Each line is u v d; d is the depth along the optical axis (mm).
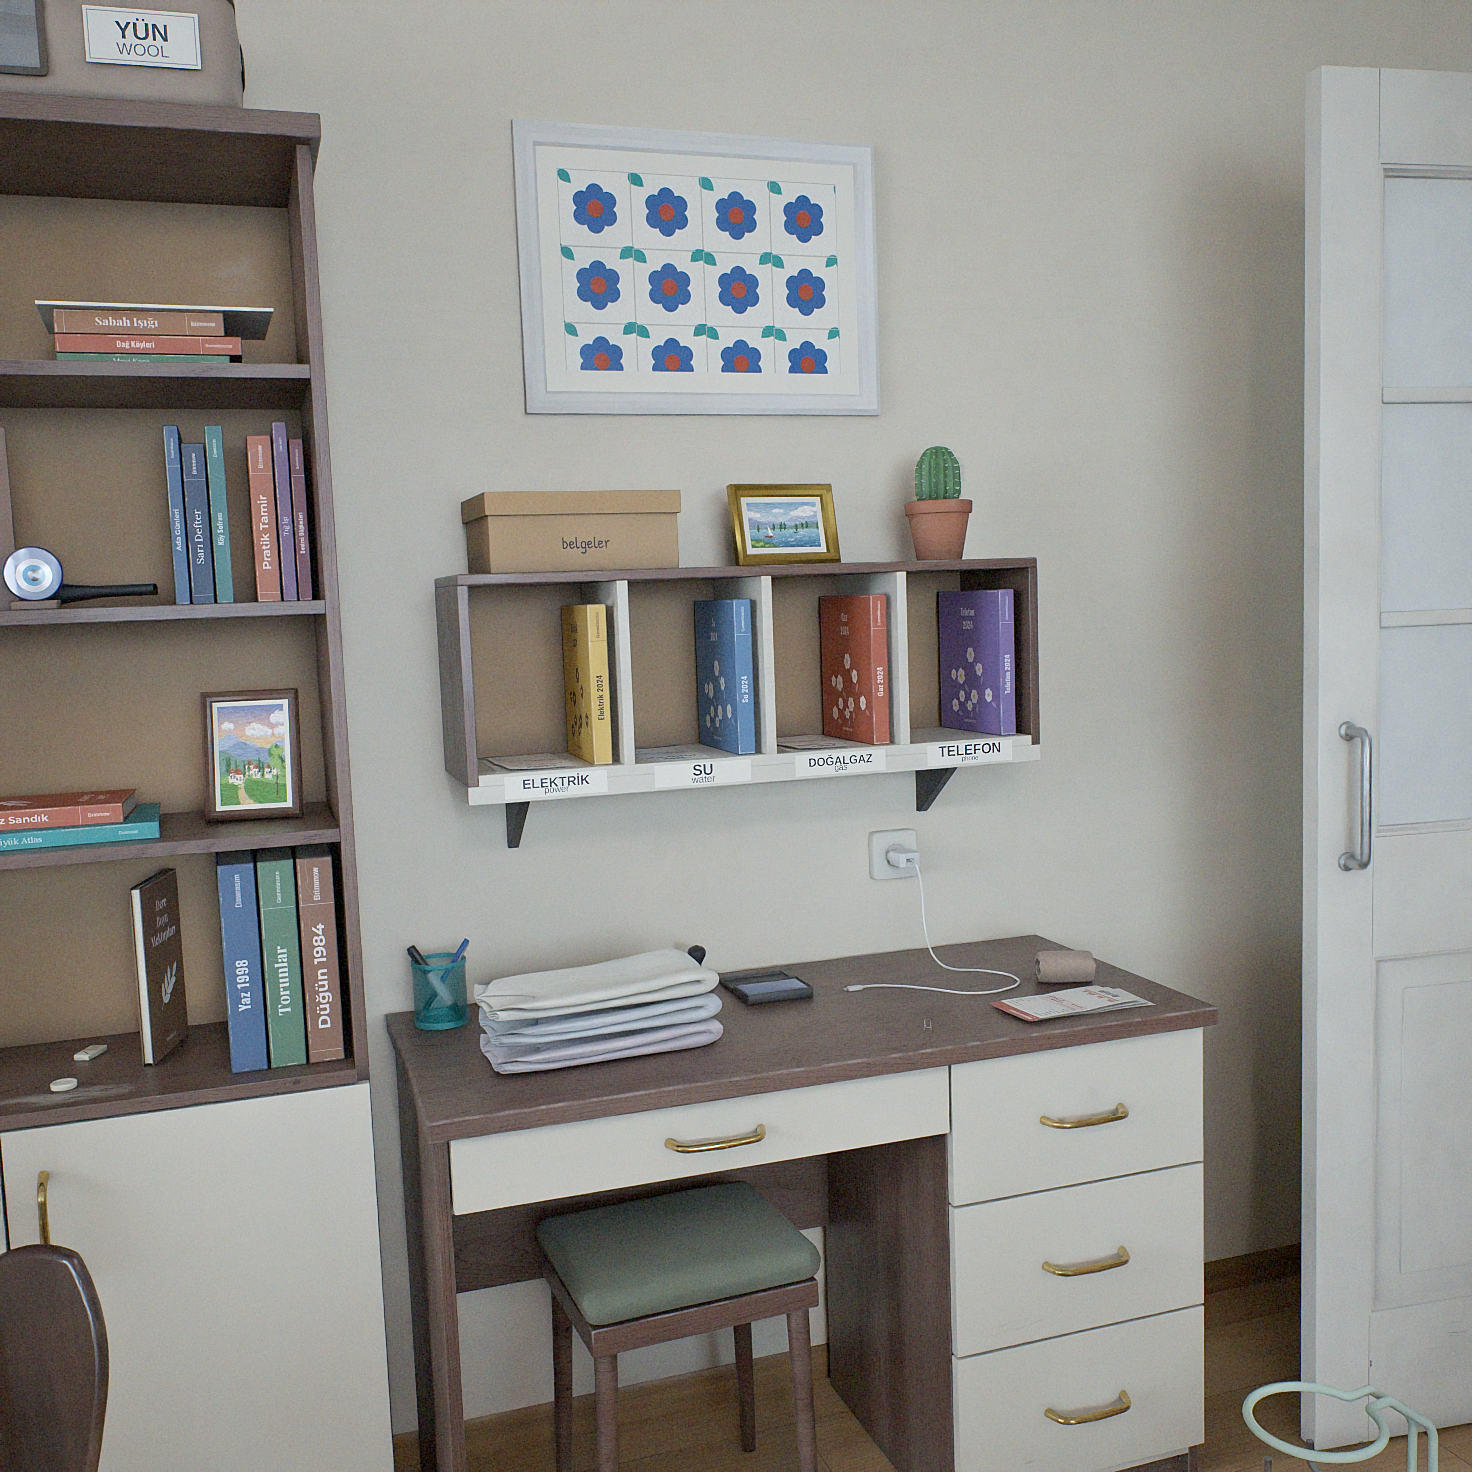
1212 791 2749
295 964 1943
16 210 2004
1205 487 2687
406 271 2200
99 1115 1833
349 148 2159
